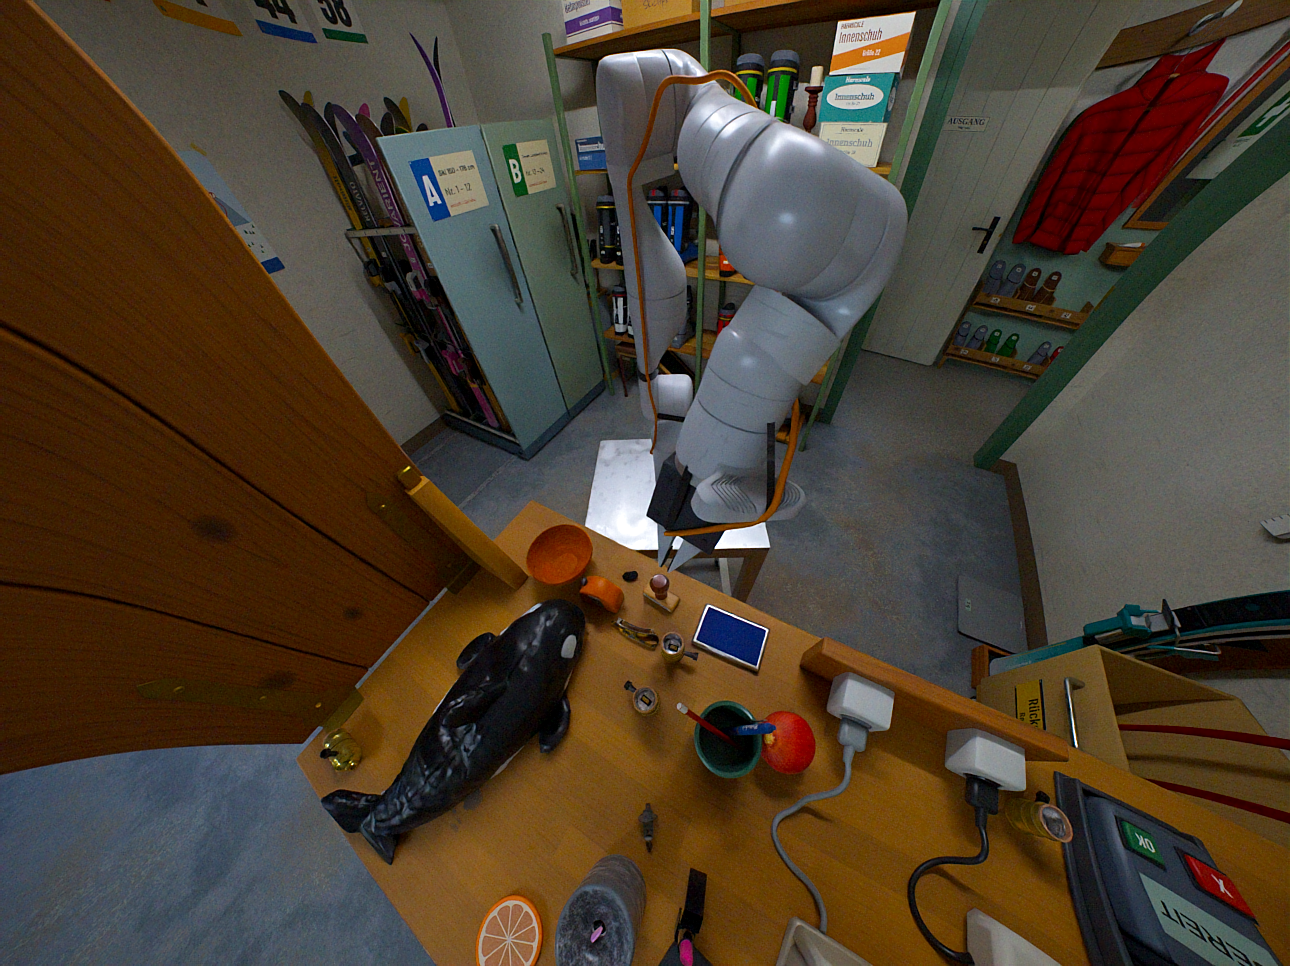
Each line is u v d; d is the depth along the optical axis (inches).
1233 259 34.87
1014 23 51.37
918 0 32.49
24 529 7.08
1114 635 28.90
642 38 44.28
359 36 50.46
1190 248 36.19
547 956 11.41
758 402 8.26
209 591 10.95
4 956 33.43
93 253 6.55
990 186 67.53
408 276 58.82
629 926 9.36
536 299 69.56
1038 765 13.93
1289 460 25.93
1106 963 9.87
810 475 75.88
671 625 20.80
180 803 40.30
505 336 66.22
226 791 41.25
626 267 17.18
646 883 12.96
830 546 63.63
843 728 14.69
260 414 10.73
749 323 7.78
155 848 37.31
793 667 18.60
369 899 34.04
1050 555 49.98
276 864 36.04
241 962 30.94
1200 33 46.92
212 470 9.99
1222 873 10.25
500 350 66.38
